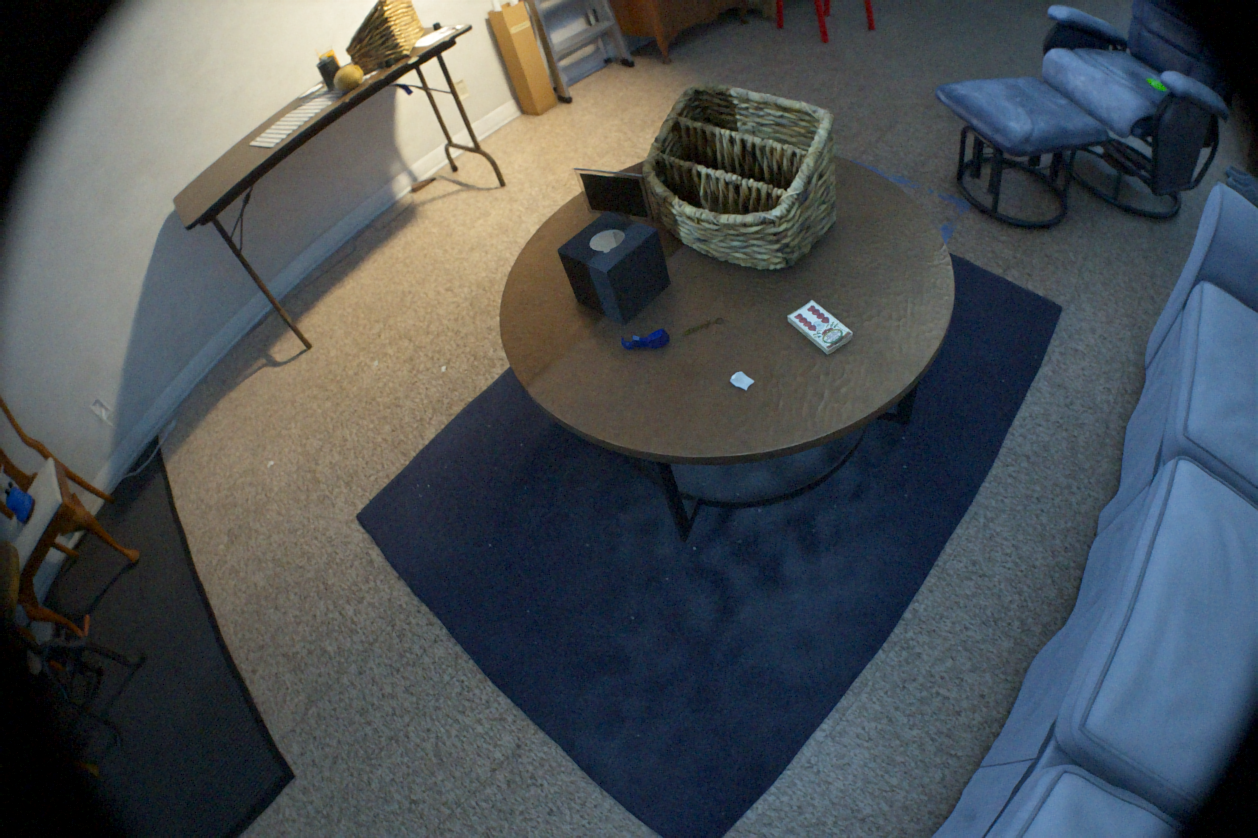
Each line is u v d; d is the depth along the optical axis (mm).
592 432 984
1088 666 628
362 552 1472
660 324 1092
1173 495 688
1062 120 1373
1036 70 2343
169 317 1946
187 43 1431
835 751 989
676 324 1084
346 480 1629
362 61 1673
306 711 1225
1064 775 533
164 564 1596
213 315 2120
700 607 1218
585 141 2471
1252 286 809
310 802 1076
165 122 1543
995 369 1384
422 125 2480
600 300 1099
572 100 2794
